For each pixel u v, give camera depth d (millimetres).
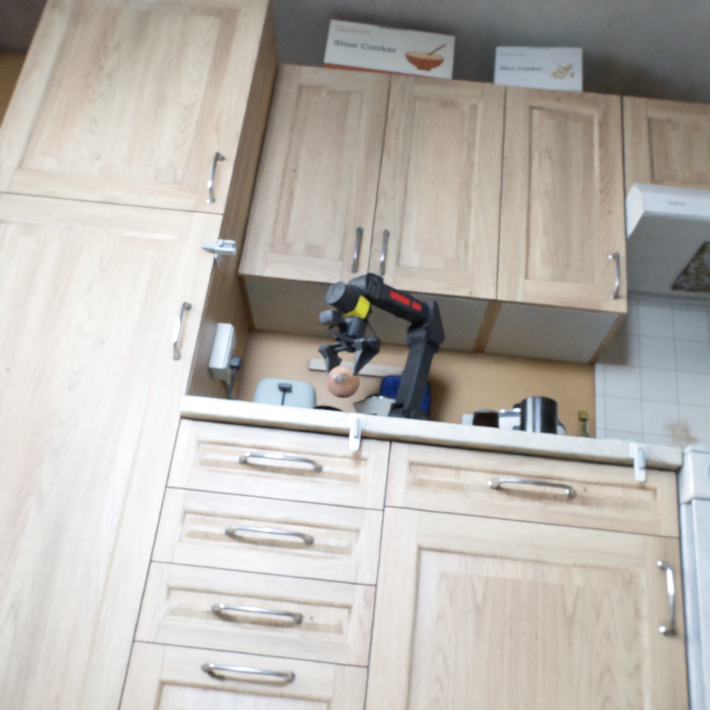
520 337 2377
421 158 2386
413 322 2164
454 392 2440
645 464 1713
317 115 2444
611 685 1545
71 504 1669
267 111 2430
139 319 1847
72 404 1759
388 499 1684
